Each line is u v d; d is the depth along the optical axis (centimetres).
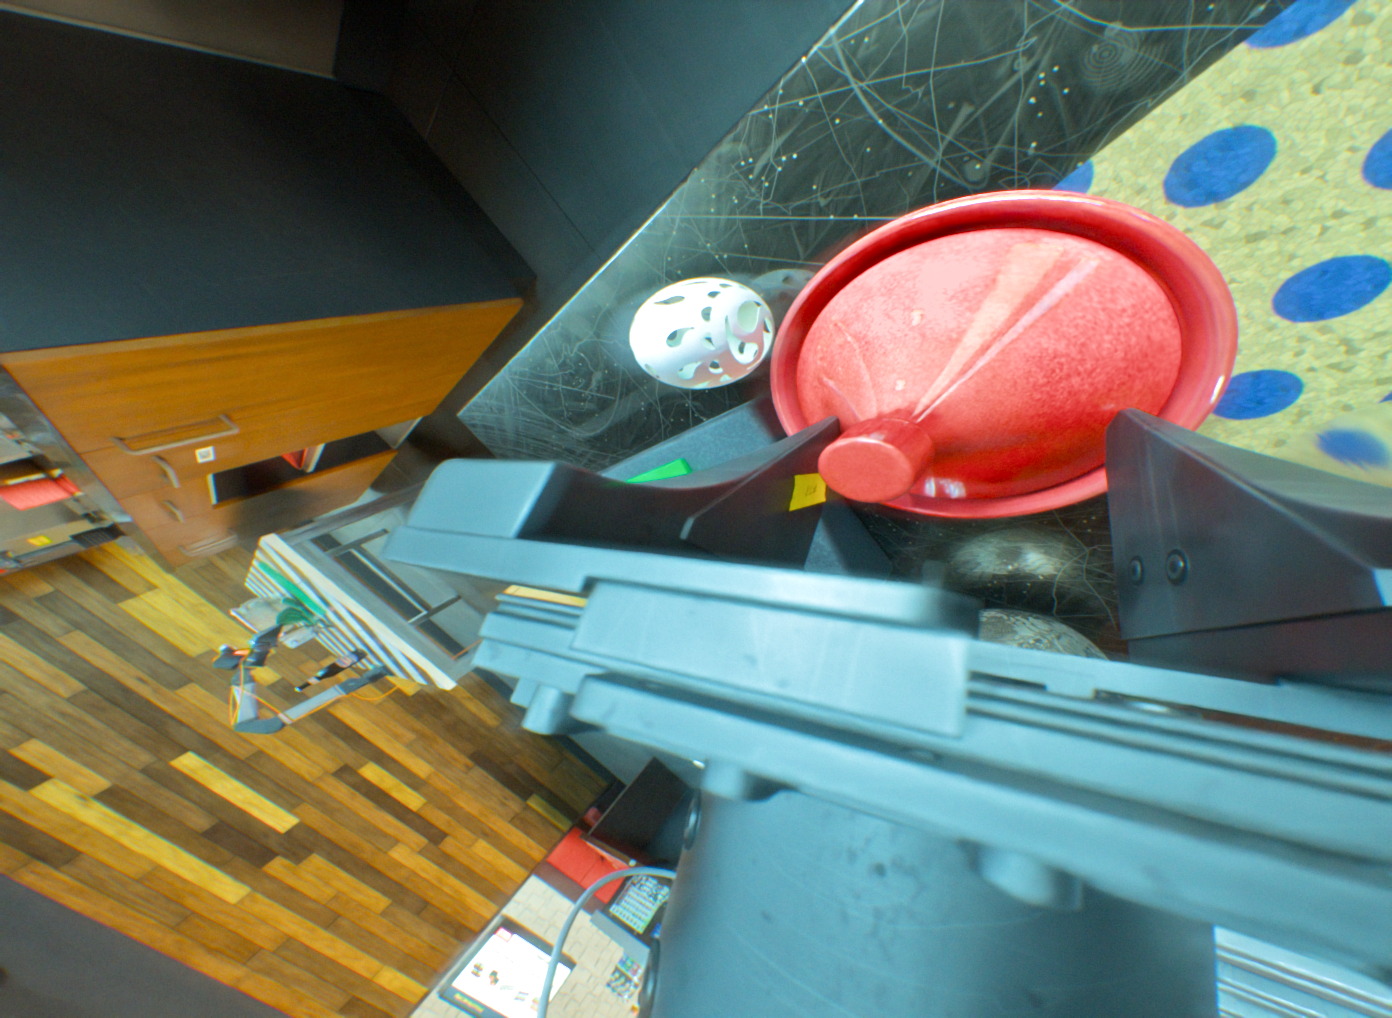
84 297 60.9
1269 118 10.2
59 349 58.4
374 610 142.9
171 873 278.3
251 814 305.6
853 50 12.8
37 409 63.0
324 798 329.9
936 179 13.7
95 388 66.7
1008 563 20.8
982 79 12.0
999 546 20.5
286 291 76.1
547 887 604.4
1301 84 9.8
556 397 27.8
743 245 17.4
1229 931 27.6
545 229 103.3
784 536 11.7
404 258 90.8
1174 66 10.6
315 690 342.9
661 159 83.2
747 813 5.2
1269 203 10.9
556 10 76.1
